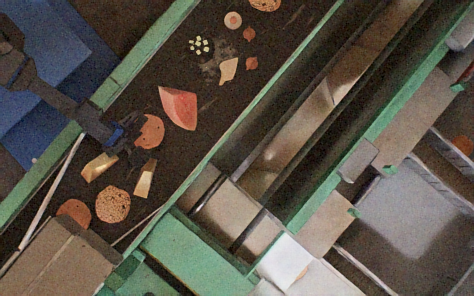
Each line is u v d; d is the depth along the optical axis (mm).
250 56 2814
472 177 3385
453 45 2821
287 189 2915
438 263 3441
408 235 3442
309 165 2912
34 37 2807
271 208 2915
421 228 3445
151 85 2799
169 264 2832
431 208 3449
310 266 3426
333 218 3028
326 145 2912
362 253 3434
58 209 2771
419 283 3436
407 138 3046
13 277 2336
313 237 3024
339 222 3029
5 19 2798
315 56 2906
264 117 2905
